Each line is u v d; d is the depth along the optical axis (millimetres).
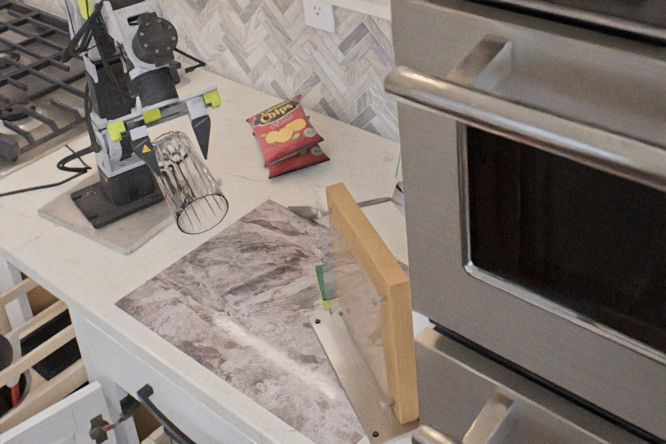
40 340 1723
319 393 1202
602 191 661
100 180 1632
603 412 739
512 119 566
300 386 1216
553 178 688
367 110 1787
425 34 690
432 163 739
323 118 1875
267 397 1203
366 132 1810
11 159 1787
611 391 700
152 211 1591
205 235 1541
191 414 1334
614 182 651
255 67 1983
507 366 810
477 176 722
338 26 1752
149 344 1313
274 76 1949
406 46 708
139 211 1594
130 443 1625
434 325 899
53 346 1577
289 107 1738
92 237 1546
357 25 1715
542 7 608
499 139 691
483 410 779
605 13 585
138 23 1249
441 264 779
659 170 507
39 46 2307
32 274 1506
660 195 629
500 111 572
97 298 1414
